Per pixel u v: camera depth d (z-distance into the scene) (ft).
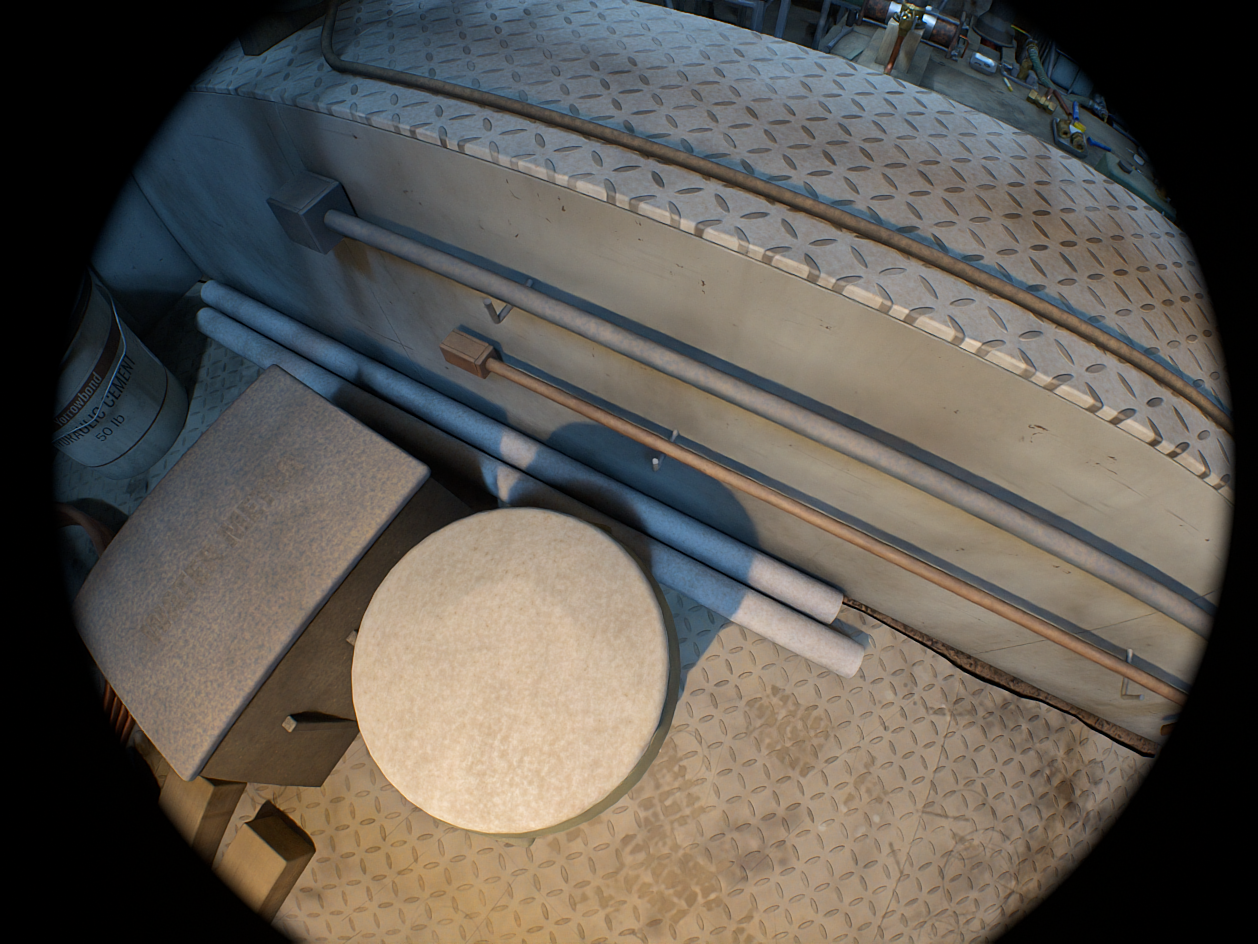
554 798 1.220
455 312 2.299
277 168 1.960
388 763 1.235
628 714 1.310
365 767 2.394
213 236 2.952
